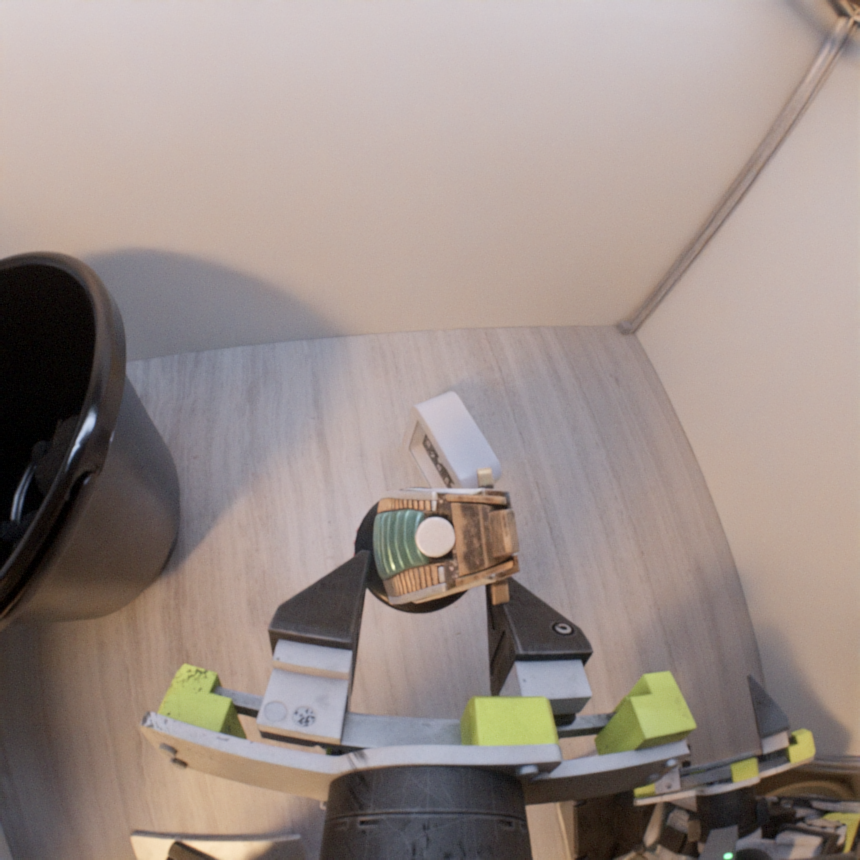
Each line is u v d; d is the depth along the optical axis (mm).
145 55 193
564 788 85
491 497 103
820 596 358
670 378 636
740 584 499
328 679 101
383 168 359
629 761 83
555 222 463
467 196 410
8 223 257
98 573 231
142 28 172
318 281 479
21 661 291
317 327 555
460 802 66
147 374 502
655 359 666
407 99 297
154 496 301
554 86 298
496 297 577
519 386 596
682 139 355
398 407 545
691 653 440
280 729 84
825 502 364
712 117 323
